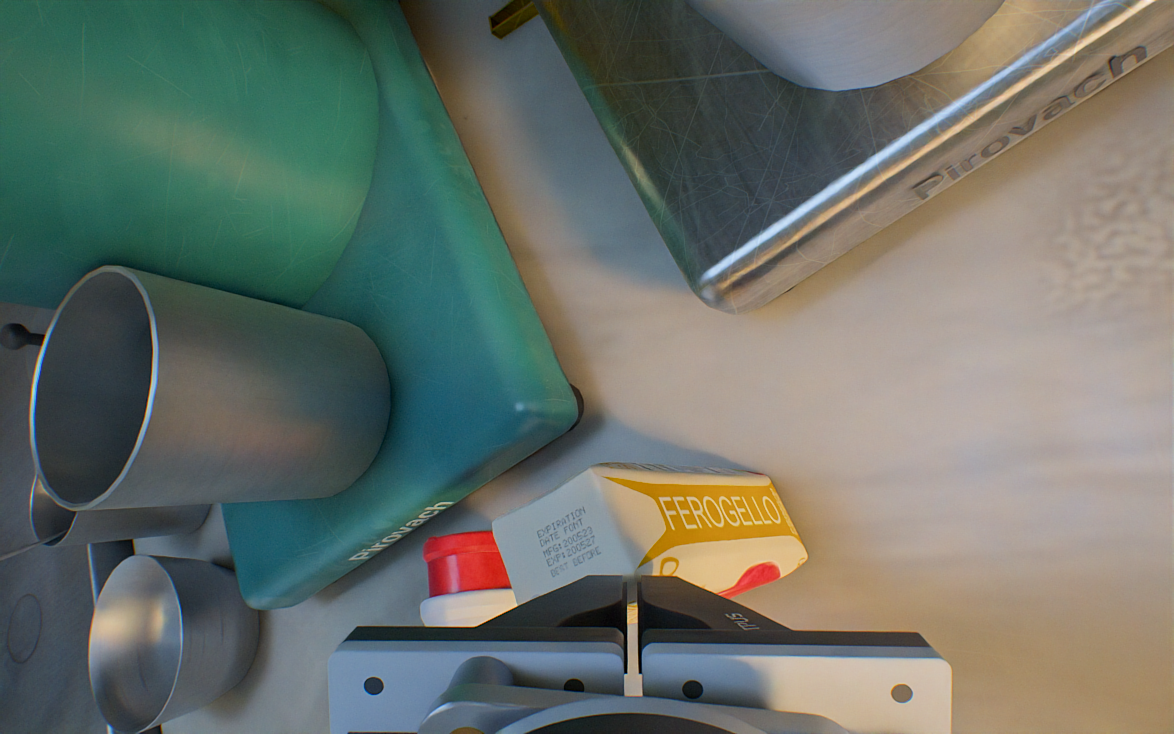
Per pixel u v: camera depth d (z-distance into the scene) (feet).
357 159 1.222
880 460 0.891
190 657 1.370
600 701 0.314
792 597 0.930
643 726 0.294
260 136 1.102
